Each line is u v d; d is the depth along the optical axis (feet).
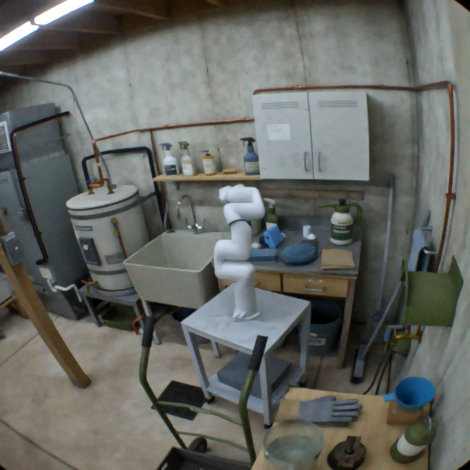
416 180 6.011
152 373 7.197
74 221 7.315
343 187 6.671
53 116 7.608
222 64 6.219
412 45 4.386
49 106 7.689
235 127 6.852
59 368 7.336
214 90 6.579
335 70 5.533
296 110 5.427
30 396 6.256
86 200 7.266
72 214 7.221
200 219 8.327
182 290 6.726
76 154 8.750
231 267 4.784
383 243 6.924
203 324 5.065
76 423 5.605
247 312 5.050
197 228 7.961
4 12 3.522
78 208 7.012
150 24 6.052
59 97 7.997
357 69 5.365
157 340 8.115
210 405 6.176
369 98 5.582
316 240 6.776
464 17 1.832
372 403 2.835
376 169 6.230
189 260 8.270
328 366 6.877
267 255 6.035
